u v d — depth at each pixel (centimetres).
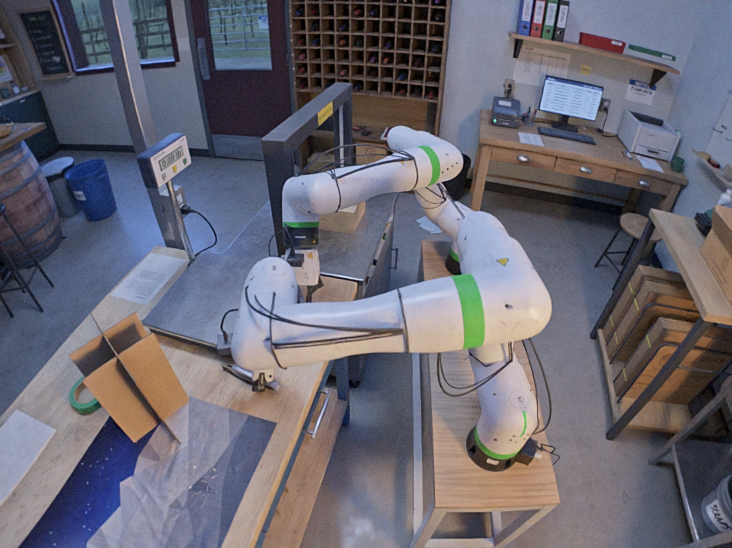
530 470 97.6
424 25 276.3
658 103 261.3
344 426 177.8
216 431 85.3
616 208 328.8
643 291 169.3
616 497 146.1
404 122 331.9
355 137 321.4
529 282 60.8
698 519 115.9
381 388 194.4
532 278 61.6
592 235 304.5
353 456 166.5
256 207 324.2
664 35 229.0
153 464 77.4
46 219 257.7
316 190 93.2
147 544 63.8
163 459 78.6
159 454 79.5
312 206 95.1
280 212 131.5
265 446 83.3
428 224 303.9
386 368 203.9
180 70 345.1
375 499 151.6
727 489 107.5
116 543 62.9
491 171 341.2
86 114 402.6
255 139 376.4
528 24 238.2
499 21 261.0
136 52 99.8
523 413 84.5
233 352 61.9
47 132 418.2
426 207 154.0
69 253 273.7
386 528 142.2
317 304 64.5
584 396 188.9
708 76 207.5
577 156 245.5
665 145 243.9
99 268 260.3
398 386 195.5
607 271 268.8
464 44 279.1
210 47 324.5
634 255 178.6
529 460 95.2
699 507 119.2
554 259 278.1
